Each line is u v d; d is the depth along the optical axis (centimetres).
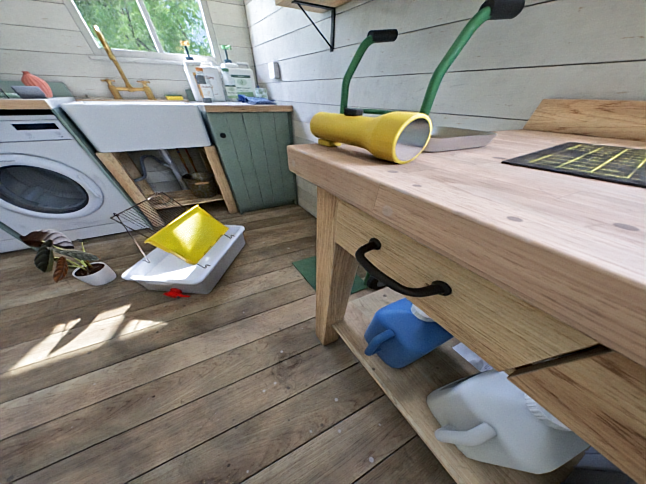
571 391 15.4
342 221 32.1
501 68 52.4
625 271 9.2
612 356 12.6
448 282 20.4
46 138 106.1
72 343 87.9
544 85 47.8
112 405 70.9
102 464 59.7
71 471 58.5
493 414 37.2
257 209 191.1
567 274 10.5
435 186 17.6
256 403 72.2
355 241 31.5
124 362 82.2
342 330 70.8
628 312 9.3
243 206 176.7
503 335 18.0
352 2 76.4
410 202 16.5
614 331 9.9
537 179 19.6
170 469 59.2
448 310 21.9
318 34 95.4
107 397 72.8
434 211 15.1
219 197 177.8
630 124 40.0
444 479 58.6
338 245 39.5
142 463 60.0
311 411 70.6
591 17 39.8
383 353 59.9
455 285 19.9
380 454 62.5
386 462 61.1
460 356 64.4
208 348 87.3
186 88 151.3
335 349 88.0
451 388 46.2
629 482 34.0
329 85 103.0
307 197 178.1
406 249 23.3
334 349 88.0
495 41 51.3
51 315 98.6
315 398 73.7
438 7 57.3
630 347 9.7
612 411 13.8
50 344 87.4
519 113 53.0
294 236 157.0
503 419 36.3
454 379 59.1
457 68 59.4
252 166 156.0
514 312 16.4
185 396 73.4
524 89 50.6
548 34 44.5
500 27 49.7
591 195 16.6
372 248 26.5
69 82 127.9
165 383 76.6
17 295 107.7
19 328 93.0
